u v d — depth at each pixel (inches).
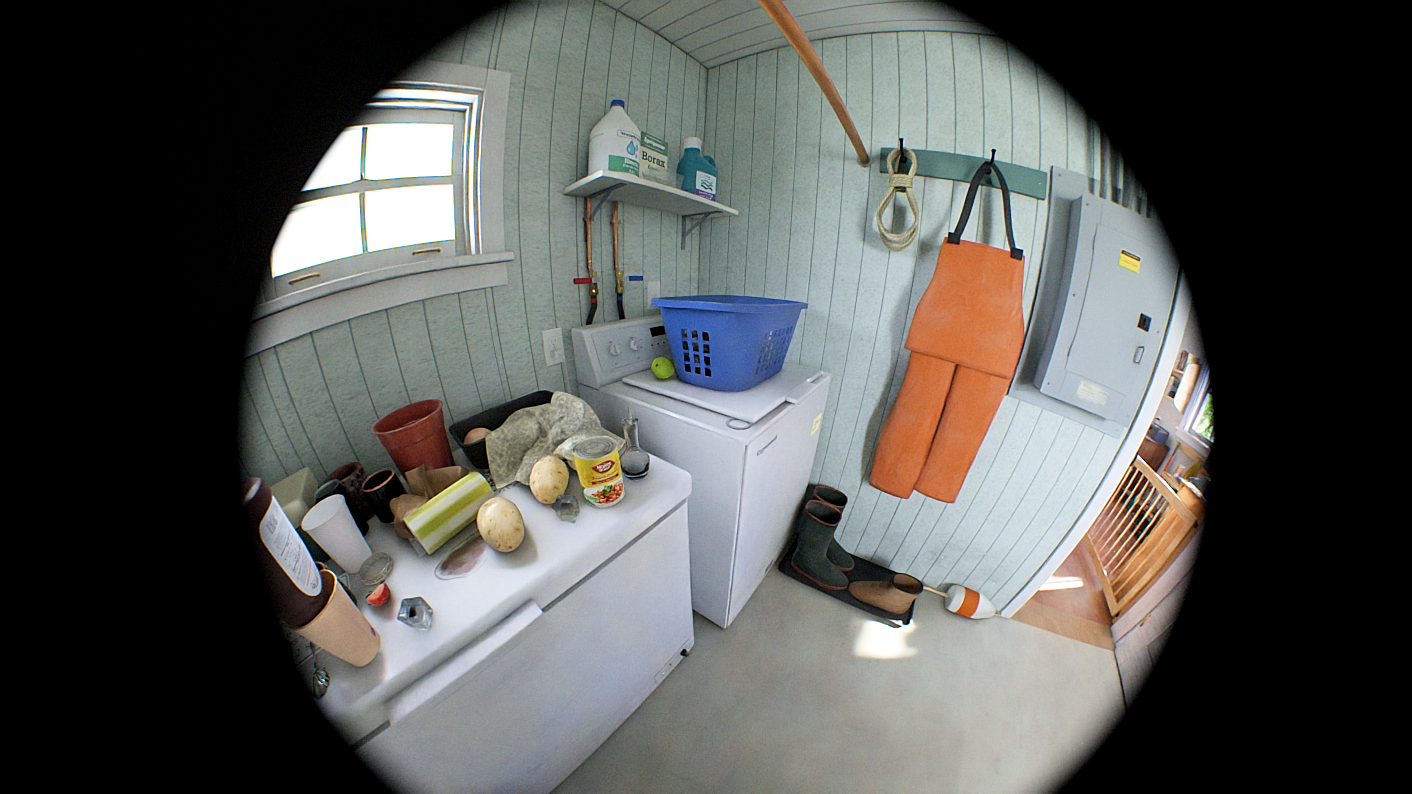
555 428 24.33
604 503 19.32
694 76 30.38
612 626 20.63
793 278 42.48
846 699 31.84
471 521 15.98
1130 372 16.57
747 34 22.11
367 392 17.01
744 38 23.05
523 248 25.92
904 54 17.69
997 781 15.75
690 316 28.54
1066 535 29.35
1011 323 24.82
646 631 25.50
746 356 29.71
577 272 32.80
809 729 28.55
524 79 15.42
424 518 12.84
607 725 24.39
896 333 37.32
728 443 26.16
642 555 21.47
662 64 25.51
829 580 48.50
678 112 32.38
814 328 43.99
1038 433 29.45
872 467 44.29
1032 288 24.14
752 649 39.62
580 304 34.96
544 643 14.86
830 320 42.07
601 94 22.74
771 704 32.01
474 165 17.34
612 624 20.56
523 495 19.60
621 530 18.44
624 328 37.04
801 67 25.30
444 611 10.64
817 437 48.69
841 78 23.92
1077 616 33.53
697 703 31.95
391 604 9.74
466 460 22.64
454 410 25.50
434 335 21.44
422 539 12.32
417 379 21.20
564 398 26.68
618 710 25.51
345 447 15.89
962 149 21.50
